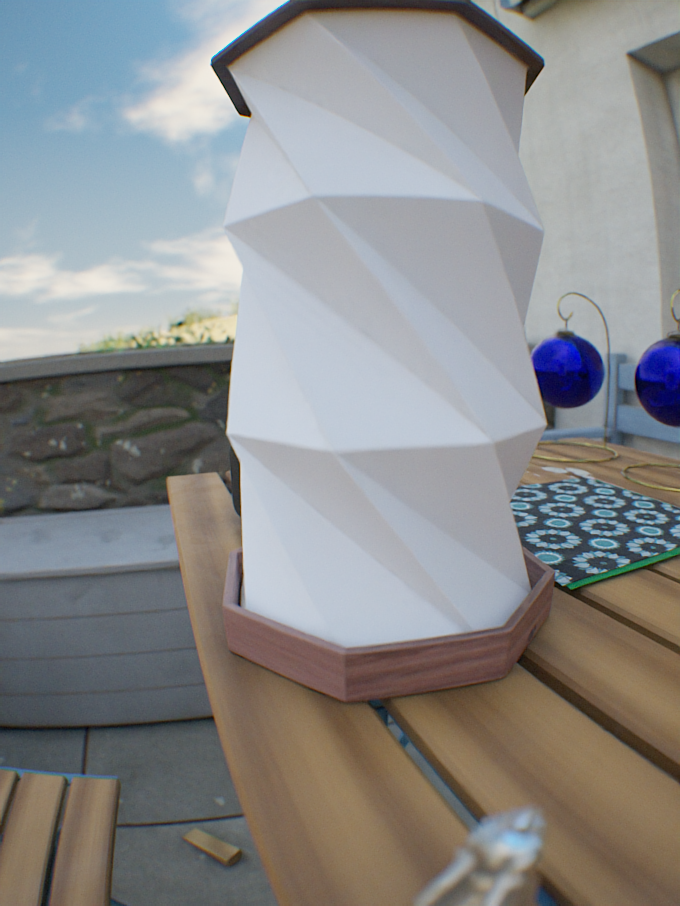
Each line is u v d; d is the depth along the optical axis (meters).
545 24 1.438
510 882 0.065
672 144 1.277
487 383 0.195
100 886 0.269
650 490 0.466
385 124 0.165
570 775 0.137
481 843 0.072
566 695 0.191
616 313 1.524
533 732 0.162
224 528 0.389
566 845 0.108
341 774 0.147
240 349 0.224
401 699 0.188
